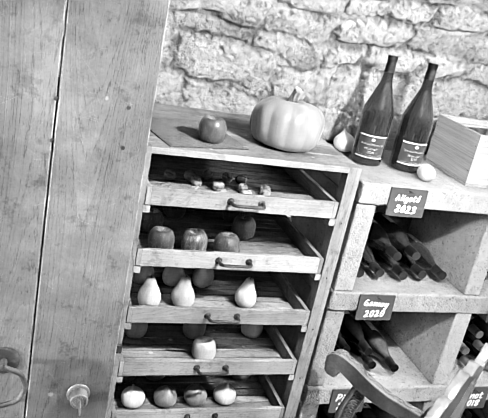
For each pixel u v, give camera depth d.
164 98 2.240
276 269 2.018
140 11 1.085
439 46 2.358
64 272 1.226
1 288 1.205
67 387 1.322
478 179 2.267
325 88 2.387
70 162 1.150
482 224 2.309
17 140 1.112
